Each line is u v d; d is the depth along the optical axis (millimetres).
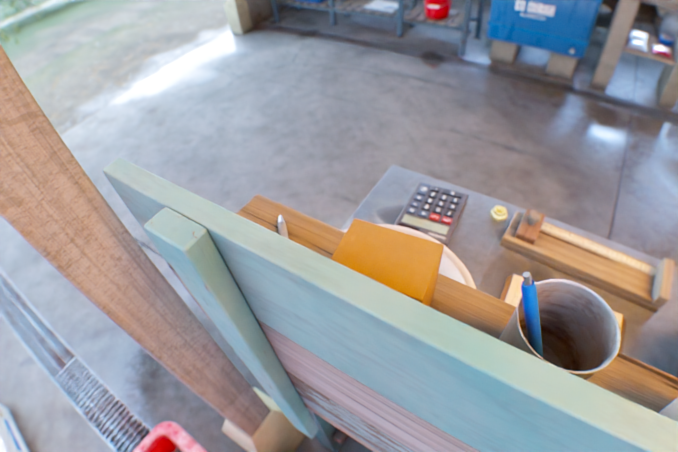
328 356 339
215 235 281
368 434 507
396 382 284
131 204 359
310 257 253
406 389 283
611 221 1808
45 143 332
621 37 2273
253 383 1468
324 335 302
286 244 262
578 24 2340
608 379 319
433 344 207
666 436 161
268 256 256
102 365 1562
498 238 801
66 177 362
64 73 3659
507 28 2627
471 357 200
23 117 307
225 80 3087
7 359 1605
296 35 3542
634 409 172
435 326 213
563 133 2274
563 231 776
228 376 786
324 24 3657
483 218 839
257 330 398
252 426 987
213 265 299
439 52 3072
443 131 2379
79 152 2640
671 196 1874
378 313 222
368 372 306
